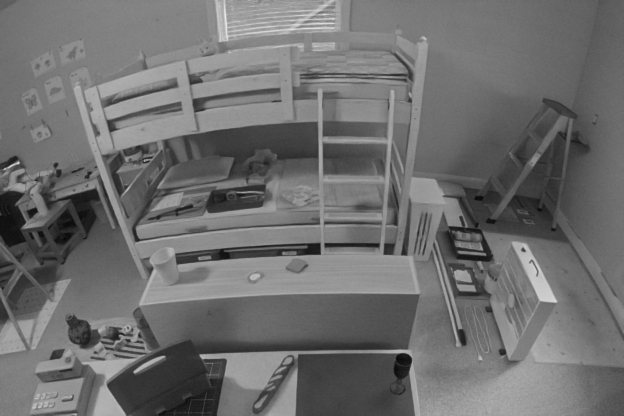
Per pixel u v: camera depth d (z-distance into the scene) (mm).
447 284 2647
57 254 2762
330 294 1190
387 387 1288
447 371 2289
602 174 2429
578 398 2223
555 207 3278
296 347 1408
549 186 3321
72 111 2302
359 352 1363
